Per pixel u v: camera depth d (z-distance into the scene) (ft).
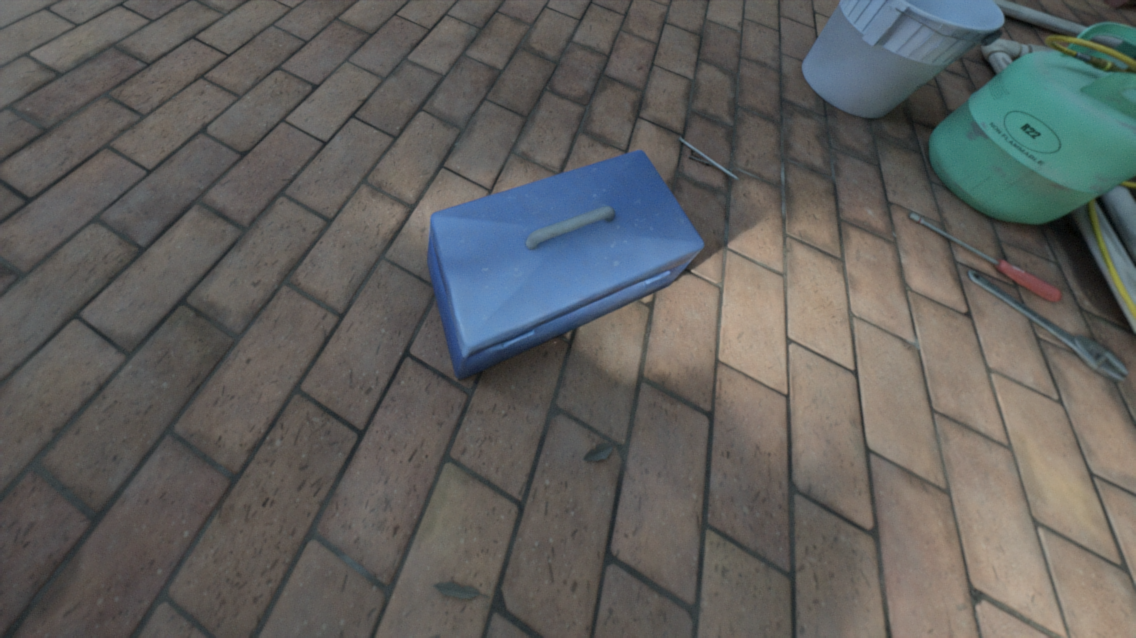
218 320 2.481
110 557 1.857
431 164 3.338
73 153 3.027
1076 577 2.221
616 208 2.689
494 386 2.442
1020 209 3.482
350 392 2.339
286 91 3.621
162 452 2.090
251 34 4.003
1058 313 3.189
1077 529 2.355
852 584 2.098
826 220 3.466
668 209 2.733
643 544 2.095
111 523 1.920
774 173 3.716
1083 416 2.741
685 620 1.949
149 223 2.782
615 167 2.893
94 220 2.756
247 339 2.437
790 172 3.744
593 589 1.976
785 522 2.217
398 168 3.279
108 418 2.147
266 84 3.643
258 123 3.381
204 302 2.530
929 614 2.063
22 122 3.130
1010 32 5.847
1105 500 2.458
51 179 2.889
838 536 2.208
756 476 2.326
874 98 4.146
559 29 4.638
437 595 1.904
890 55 3.864
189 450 2.111
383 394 2.357
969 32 3.517
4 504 1.917
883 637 1.995
